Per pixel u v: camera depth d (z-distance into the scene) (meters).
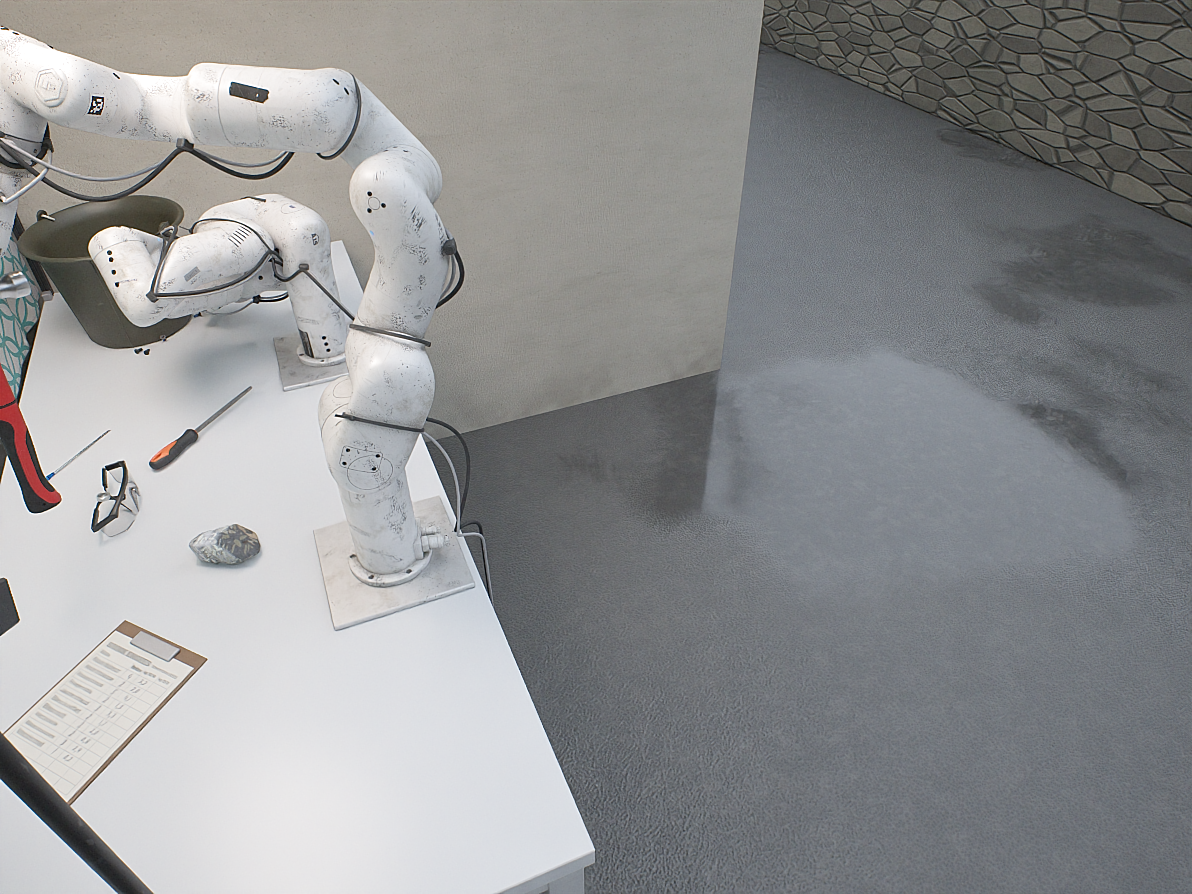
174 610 1.120
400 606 1.117
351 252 2.140
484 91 2.020
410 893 0.828
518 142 2.138
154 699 1.002
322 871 0.845
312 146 0.832
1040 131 4.677
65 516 1.267
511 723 0.985
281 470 1.356
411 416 0.910
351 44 1.832
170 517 1.266
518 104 2.074
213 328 1.721
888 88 5.734
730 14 2.149
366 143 0.921
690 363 2.892
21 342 1.627
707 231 2.564
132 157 1.791
